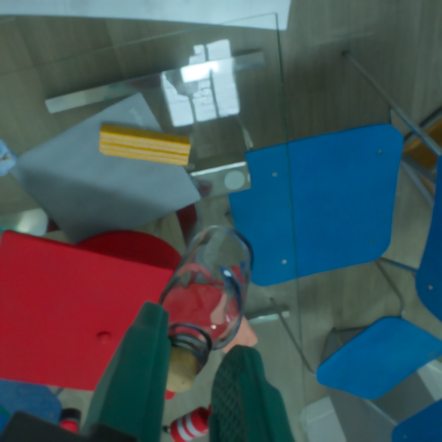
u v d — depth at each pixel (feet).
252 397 0.390
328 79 3.665
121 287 1.206
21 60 3.156
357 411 5.145
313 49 3.475
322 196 2.727
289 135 3.964
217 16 1.653
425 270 2.614
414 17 3.415
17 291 1.155
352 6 3.292
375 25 3.416
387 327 3.786
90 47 3.188
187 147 1.238
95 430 0.244
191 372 0.407
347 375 4.239
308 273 3.124
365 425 4.909
